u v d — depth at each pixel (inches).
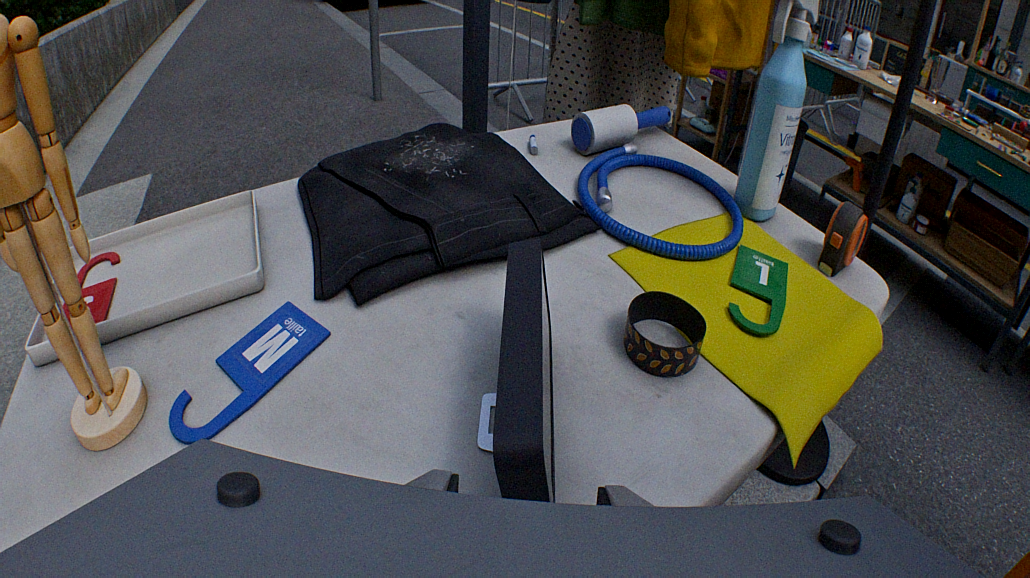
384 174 20.61
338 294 16.05
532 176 22.65
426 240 17.18
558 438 12.12
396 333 14.79
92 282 15.16
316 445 11.36
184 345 13.45
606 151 25.58
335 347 14.10
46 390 11.04
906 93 26.38
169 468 2.12
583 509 2.43
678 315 15.28
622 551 2.04
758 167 20.71
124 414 10.46
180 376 12.46
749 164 21.12
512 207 18.89
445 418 12.42
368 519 2.12
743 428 12.39
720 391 13.48
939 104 66.95
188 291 15.32
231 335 14.04
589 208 20.85
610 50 48.34
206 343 13.64
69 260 8.58
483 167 21.88
